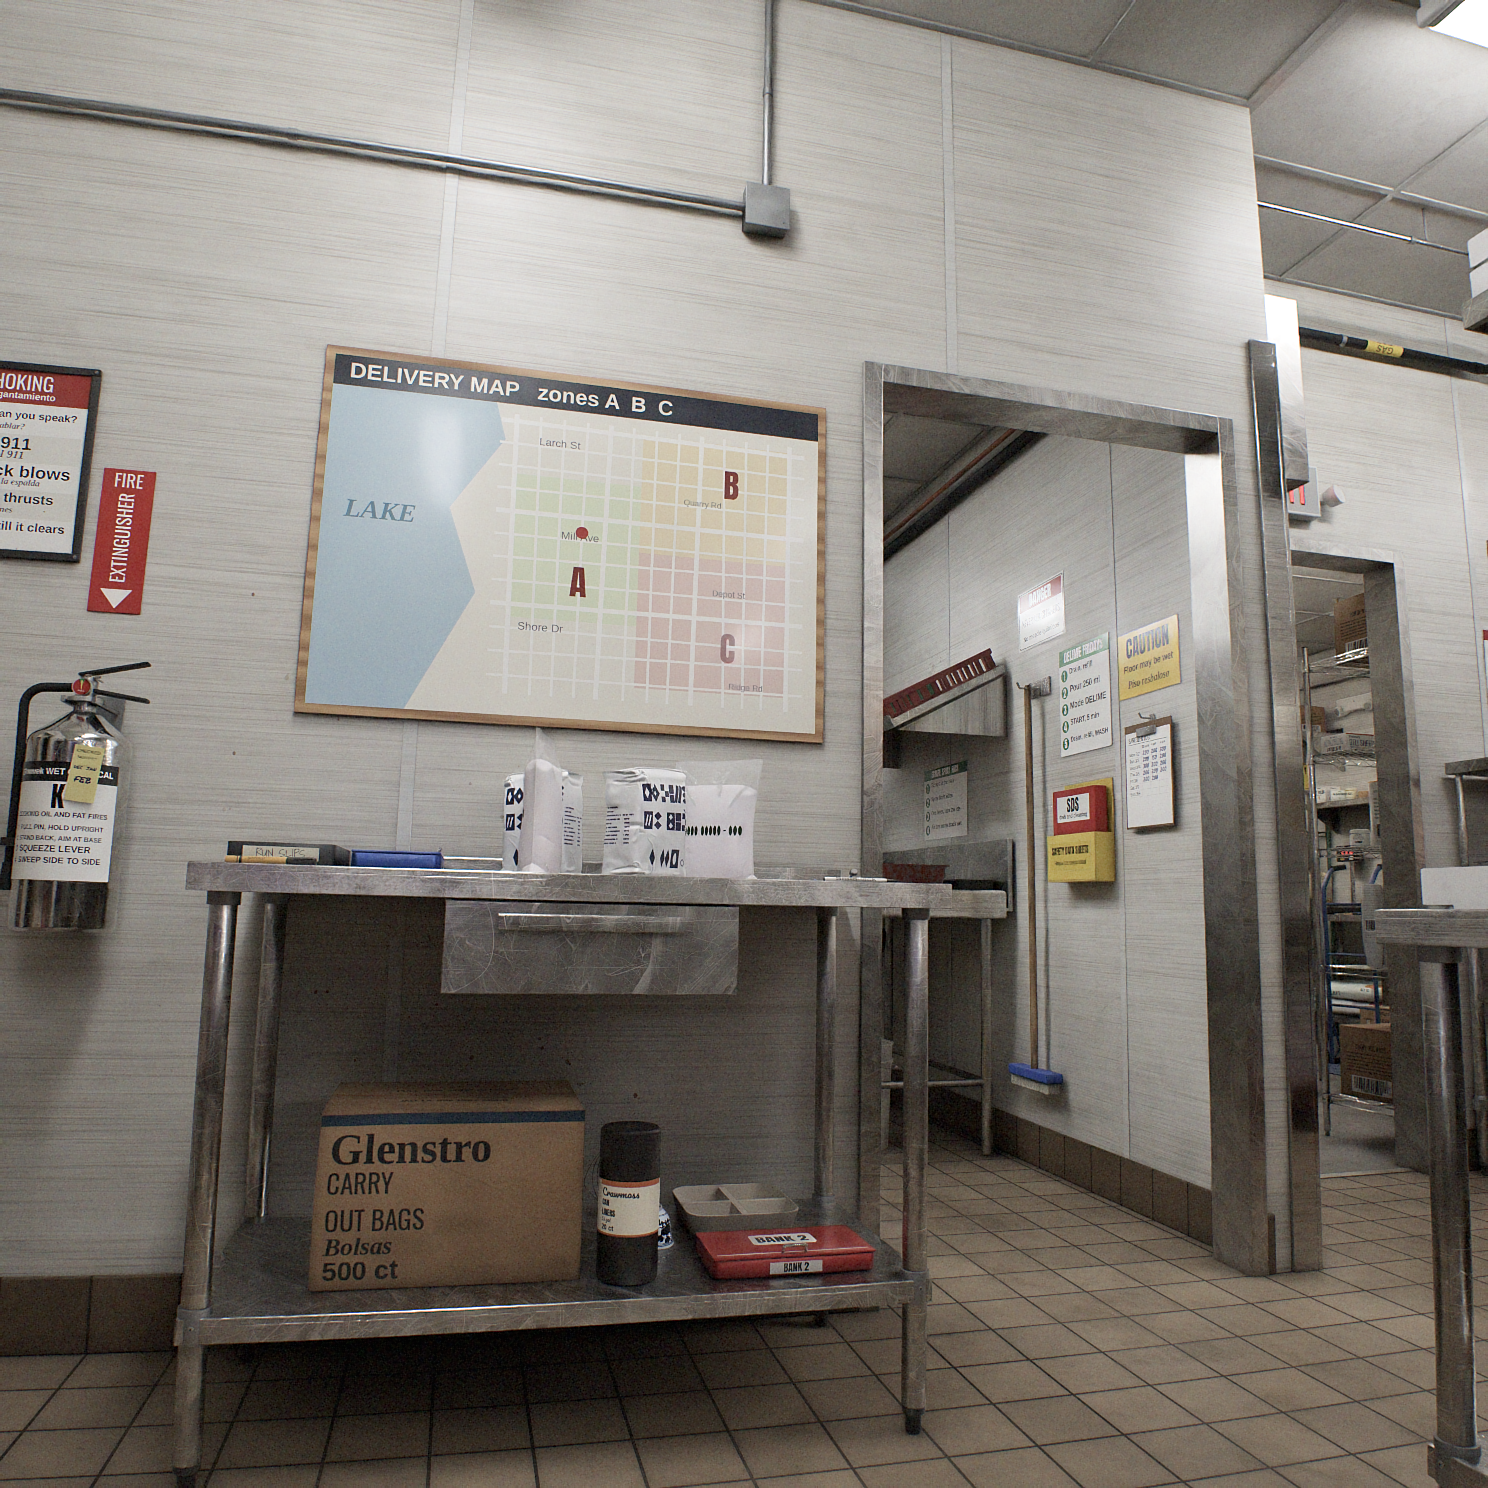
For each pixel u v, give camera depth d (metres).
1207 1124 2.823
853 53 2.736
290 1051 2.102
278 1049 2.097
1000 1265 2.604
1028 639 3.920
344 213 2.357
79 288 2.199
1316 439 3.835
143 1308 1.966
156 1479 1.521
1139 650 3.247
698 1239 1.867
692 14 2.638
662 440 2.450
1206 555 2.856
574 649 2.335
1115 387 2.784
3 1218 1.940
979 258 2.739
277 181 2.330
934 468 4.722
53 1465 1.540
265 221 2.312
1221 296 2.913
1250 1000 2.618
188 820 2.114
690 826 2.187
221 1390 1.820
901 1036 4.840
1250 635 2.780
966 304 2.710
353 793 2.197
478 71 2.480
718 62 2.636
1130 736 3.239
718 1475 1.602
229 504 2.215
